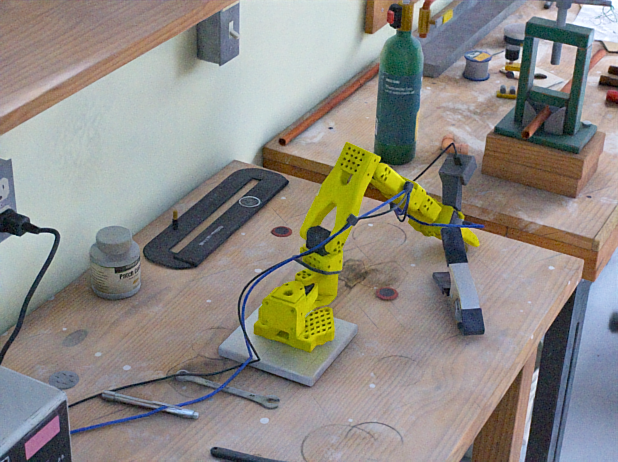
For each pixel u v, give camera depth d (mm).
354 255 1881
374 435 1524
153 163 1922
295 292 1630
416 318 1742
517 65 2400
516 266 1866
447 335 1709
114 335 1689
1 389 1343
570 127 2086
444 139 2221
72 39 1277
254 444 1504
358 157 1638
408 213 1834
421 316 1747
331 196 1649
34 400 1328
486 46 2658
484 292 1803
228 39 1929
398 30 2078
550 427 2251
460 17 2792
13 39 1273
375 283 1816
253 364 1628
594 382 3106
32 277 1722
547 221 2024
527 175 2116
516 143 2097
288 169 2223
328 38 2356
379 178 1652
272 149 2221
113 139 1806
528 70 2078
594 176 2162
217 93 2039
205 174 2077
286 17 2181
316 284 1673
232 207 1979
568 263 1877
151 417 1543
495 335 1712
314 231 1653
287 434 1522
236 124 2125
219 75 2028
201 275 1823
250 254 1876
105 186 1821
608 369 3153
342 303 1770
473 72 2496
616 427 2958
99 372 1618
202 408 1560
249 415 1551
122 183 1859
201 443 1503
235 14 1927
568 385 2251
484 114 2367
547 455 2283
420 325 1728
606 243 2029
